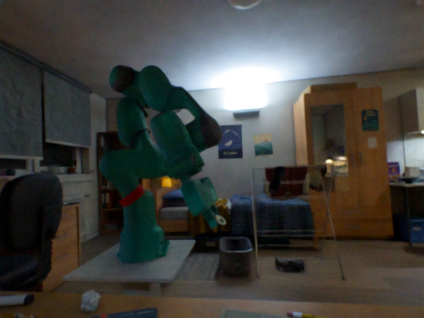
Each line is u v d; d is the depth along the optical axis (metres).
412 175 2.827
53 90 2.907
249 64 3.031
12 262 1.392
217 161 3.780
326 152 2.947
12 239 1.130
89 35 2.250
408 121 3.259
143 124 0.839
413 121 3.166
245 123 3.731
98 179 3.781
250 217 2.662
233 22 2.157
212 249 2.788
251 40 2.471
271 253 2.568
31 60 2.574
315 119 2.979
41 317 0.388
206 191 0.534
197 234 2.943
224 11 2.002
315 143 2.970
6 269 1.293
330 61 3.054
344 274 1.995
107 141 3.864
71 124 3.185
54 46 2.408
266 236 2.662
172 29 2.218
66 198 2.942
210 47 2.572
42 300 0.442
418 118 3.081
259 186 3.667
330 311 0.369
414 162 3.341
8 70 2.344
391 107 3.418
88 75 3.132
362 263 2.201
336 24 2.261
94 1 1.818
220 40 2.444
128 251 0.732
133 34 2.268
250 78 3.497
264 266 2.233
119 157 0.721
